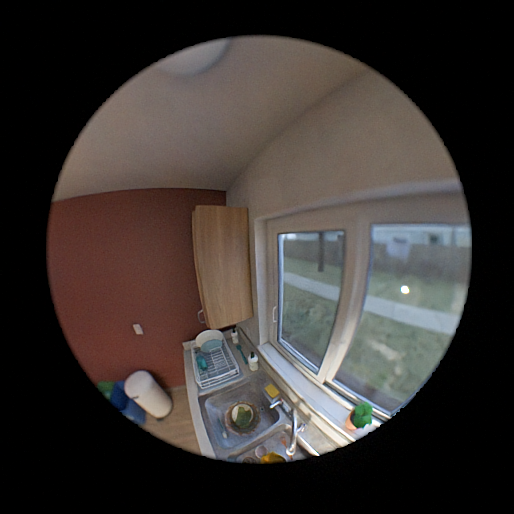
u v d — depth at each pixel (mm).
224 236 656
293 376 483
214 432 217
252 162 632
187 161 549
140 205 704
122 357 537
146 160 420
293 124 335
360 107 136
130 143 266
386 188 164
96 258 502
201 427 228
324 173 290
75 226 355
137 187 649
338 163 247
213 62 89
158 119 226
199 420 267
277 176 467
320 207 398
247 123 351
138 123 199
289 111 287
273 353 680
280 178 453
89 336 364
